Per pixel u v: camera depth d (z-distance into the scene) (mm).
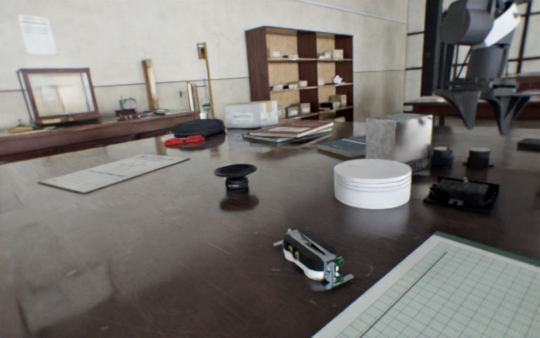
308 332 239
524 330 220
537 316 231
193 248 378
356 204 462
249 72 4236
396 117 601
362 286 287
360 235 380
